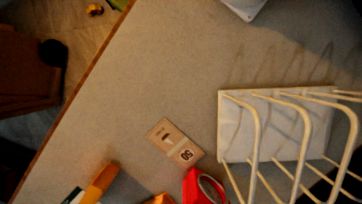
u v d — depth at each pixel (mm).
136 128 320
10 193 1207
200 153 329
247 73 287
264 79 289
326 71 283
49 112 1289
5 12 1097
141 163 341
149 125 318
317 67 282
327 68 282
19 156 1335
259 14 262
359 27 262
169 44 278
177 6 262
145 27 271
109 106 309
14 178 1172
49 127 1324
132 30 273
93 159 342
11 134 1352
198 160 336
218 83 293
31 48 911
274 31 268
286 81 289
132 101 306
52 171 353
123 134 324
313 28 265
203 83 294
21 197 376
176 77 292
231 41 274
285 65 282
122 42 278
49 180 360
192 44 277
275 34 269
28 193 372
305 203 1189
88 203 281
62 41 1143
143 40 277
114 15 1092
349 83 287
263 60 281
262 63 282
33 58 943
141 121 316
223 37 273
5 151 1326
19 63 867
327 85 289
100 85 299
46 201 377
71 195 368
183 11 264
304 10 258
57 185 363
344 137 316
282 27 266
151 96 302
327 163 332
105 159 341
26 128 1333
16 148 1388
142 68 289
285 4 257
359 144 319
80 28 1118
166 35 274
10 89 858
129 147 332
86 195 276
